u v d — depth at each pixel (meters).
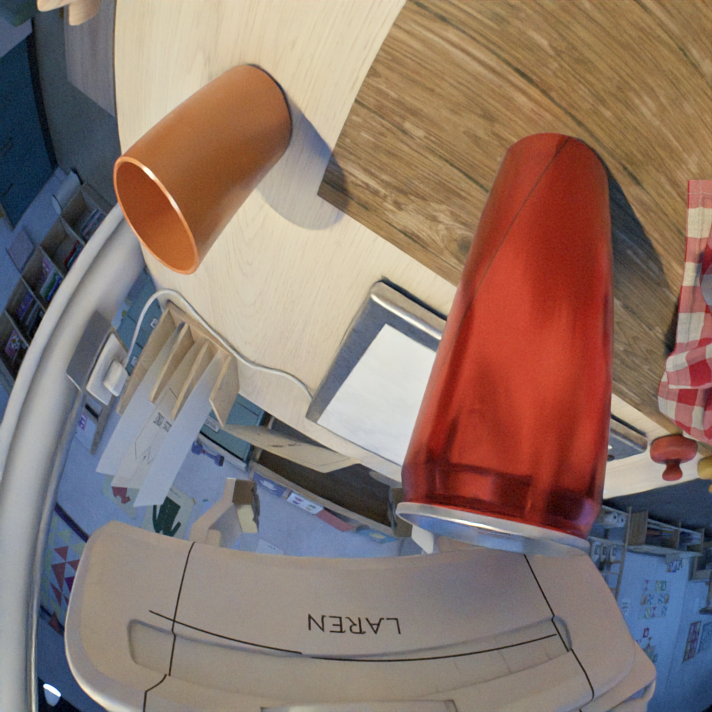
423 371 0.325
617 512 3.812
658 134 0.147
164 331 0.447
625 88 0.136
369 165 0.201
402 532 0.149
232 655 0.054
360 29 0.138
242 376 0.592
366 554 2.548
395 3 0.127
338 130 0.187
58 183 1.569
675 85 0.126
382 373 0.349
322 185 0.219
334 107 0.175
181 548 0.076
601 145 0.161
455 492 0.077
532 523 0.072
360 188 0.215
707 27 0.100
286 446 0.679
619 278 0.222
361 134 0.186
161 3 0.108
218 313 0.416
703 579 4.399
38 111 0.897
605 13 0.112
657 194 0.171
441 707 0.057
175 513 1.765
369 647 0.074
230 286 0.351
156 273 0.392
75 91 0.939
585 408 0.089
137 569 0.057
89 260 0.269
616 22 0.114
